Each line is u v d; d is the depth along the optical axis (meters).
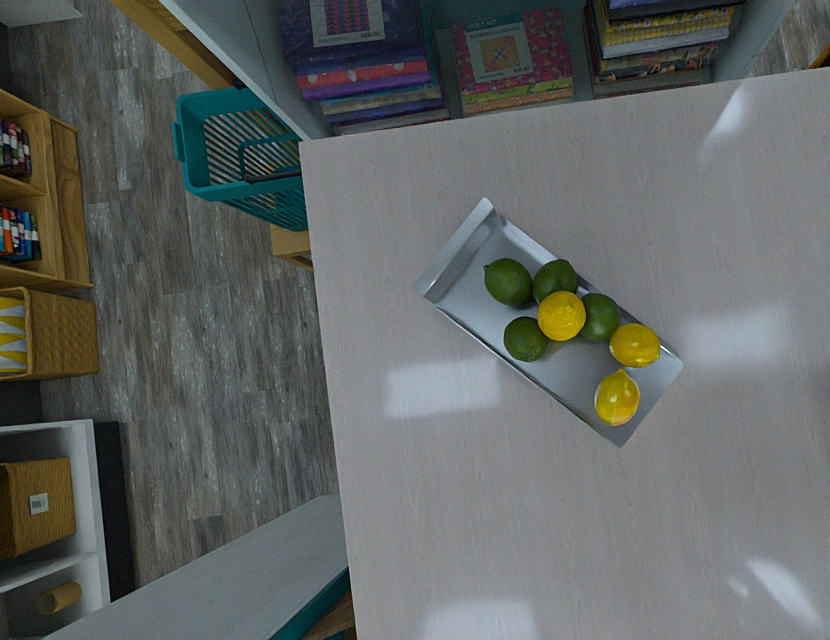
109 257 1.148
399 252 0.337
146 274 1.145
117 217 1.154
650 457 0.329
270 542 0.698
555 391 0.330
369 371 0.332
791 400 0.331
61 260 1.071
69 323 1.070
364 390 0.331
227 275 1.146
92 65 1.178
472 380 0.332
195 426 1.123
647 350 0.270
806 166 0.342
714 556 0.325
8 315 0.988
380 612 0.322
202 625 0.436
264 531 0.775
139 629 0.450
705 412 0.331
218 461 1.118
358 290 0.336
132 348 1.134
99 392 1.127
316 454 1.119
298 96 0.450
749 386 0.332
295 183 0.560
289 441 1.121
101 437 1.075
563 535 0.325
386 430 0.329
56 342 1.036
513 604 0.322
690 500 0.327
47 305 1.025
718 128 0.344
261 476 1.116
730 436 0.330
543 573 0.324
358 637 0.321
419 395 0.331
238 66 0.355
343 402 0.331
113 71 1.177
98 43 1.182
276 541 0.698
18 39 1.182
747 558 0.325
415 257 0.337
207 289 1.144
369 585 0.323
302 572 0.540
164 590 0.554
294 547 0.650
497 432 0.330
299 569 0.552
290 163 0.714
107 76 1.176
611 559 0.324
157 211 1.155
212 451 1.119
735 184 0.341
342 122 0.484
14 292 1.004
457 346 0.333
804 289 0.336
